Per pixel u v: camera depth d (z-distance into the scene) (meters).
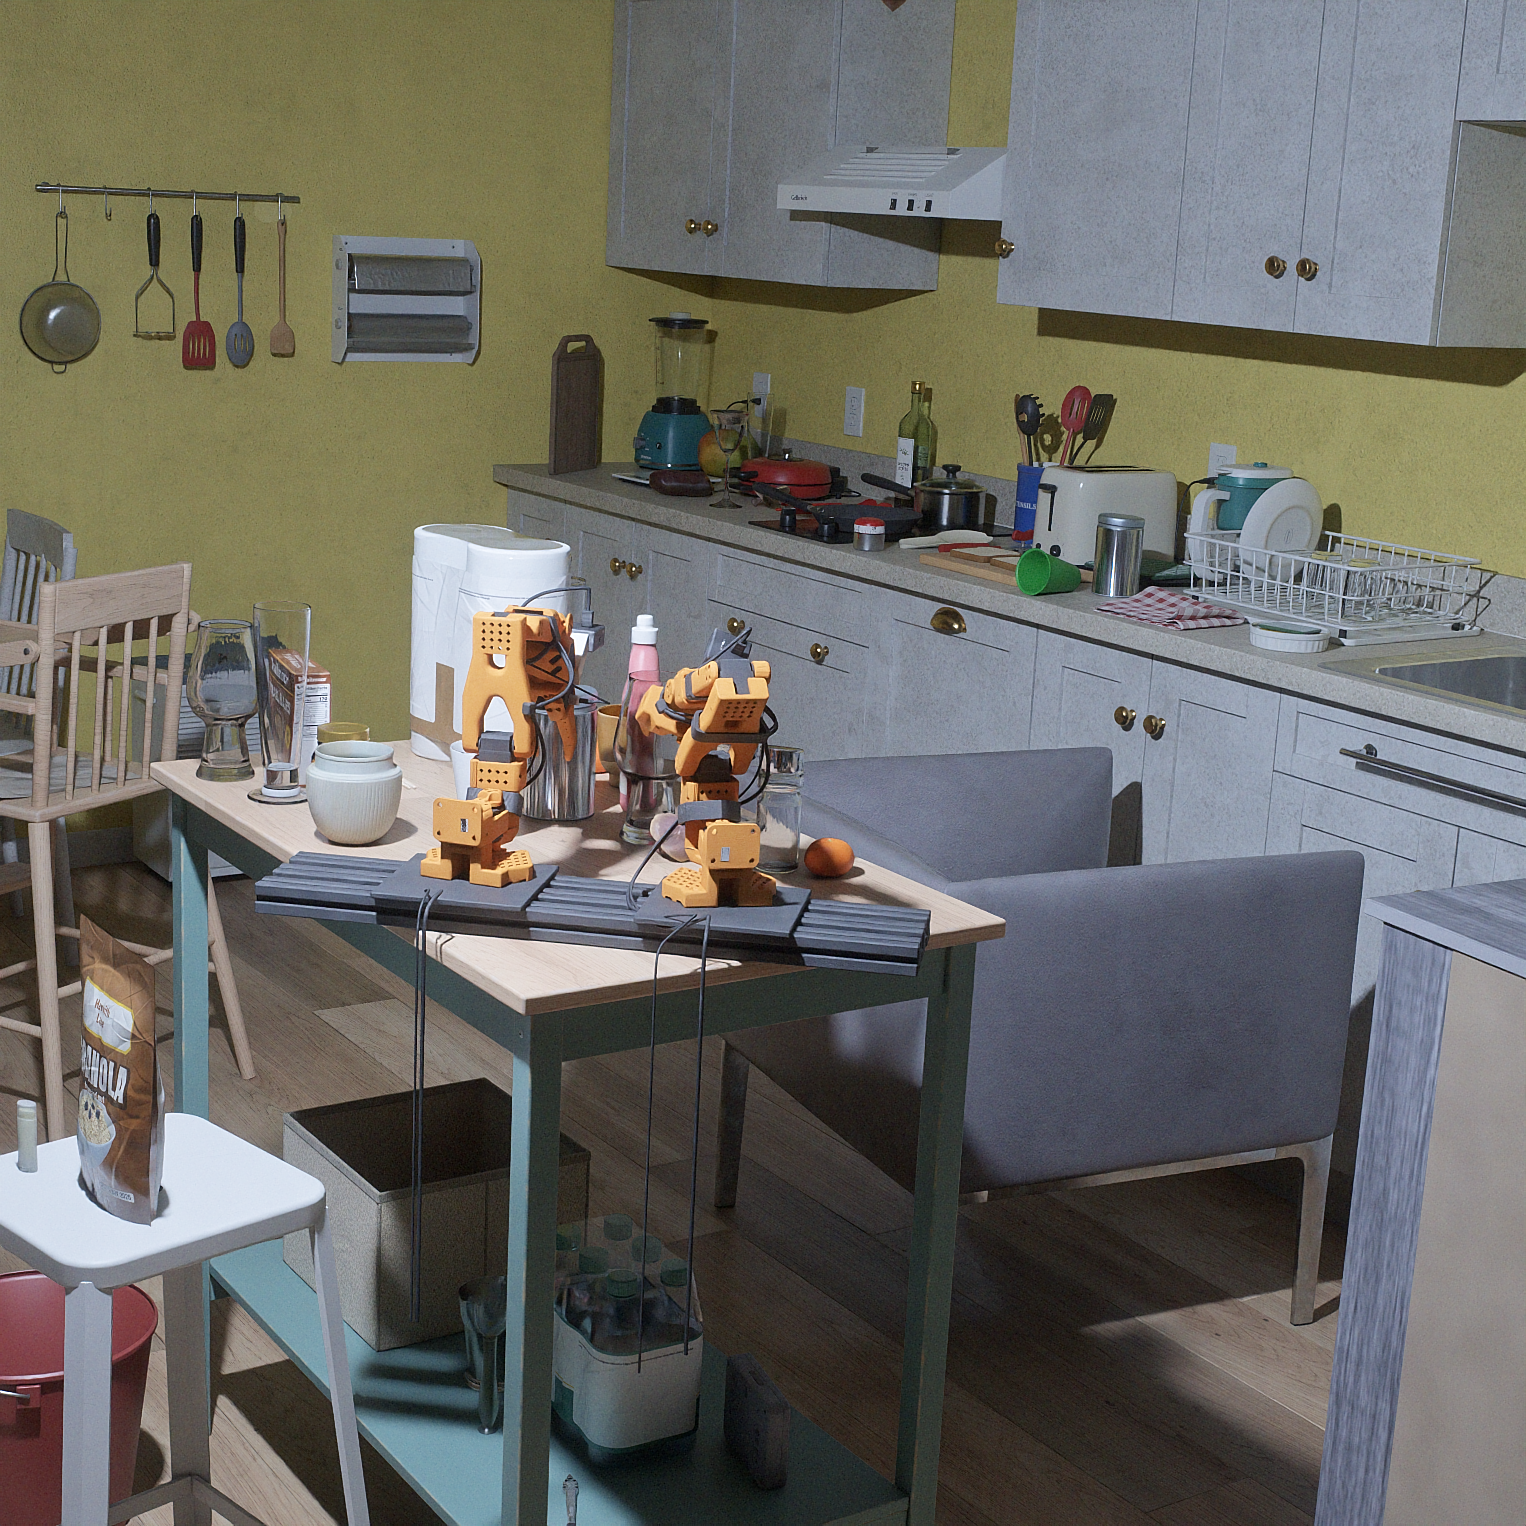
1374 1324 2.587
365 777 2.504
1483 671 3.871
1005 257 4.656
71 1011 4.556
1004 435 5.205
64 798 3.917
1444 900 2.549
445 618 2.867
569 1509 2.458
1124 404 4.879
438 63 5.573
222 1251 2.143
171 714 4.082
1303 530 4.286
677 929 2.173
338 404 5.619
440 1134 3.089
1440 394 4.203
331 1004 4.670
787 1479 2.551
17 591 4.915
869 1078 3.238
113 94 5.172
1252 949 3.283
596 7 5.767
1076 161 4.475
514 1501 2.241
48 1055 3.846
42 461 5.260
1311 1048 3.372
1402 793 3.599
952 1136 2.445
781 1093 4.323
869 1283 3.575
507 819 2.344
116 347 5.296
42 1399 2.660
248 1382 3.185
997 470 5.235
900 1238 3.738
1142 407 4.836
